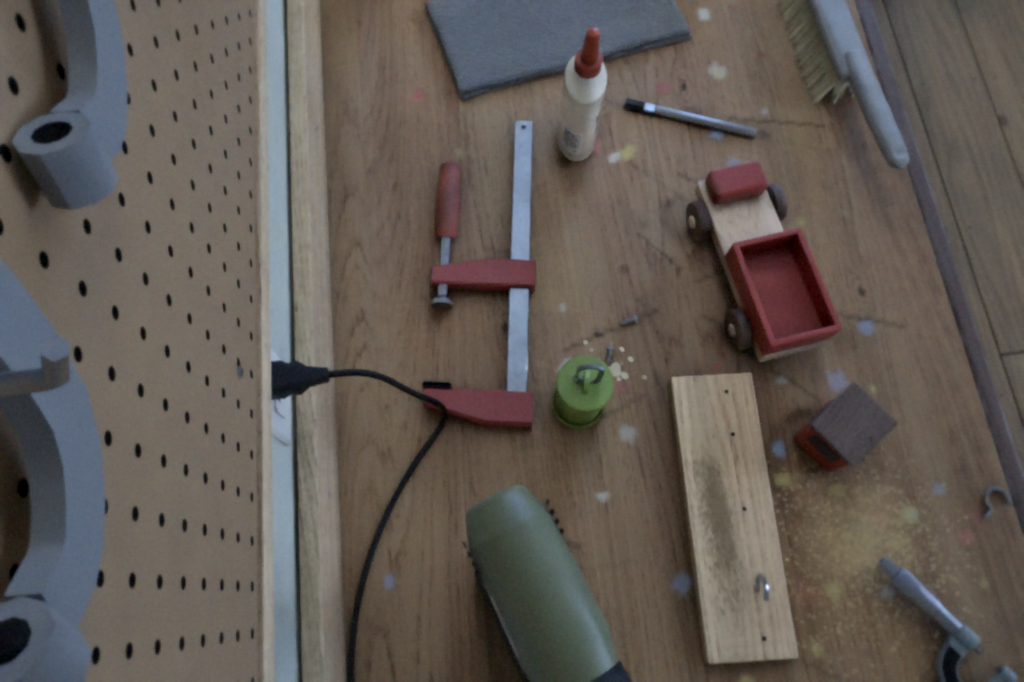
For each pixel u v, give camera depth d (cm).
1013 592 71.4
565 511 73.5
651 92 88.8
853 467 75.0
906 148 86.6
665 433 76.0
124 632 29.0
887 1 205.2
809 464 75.1
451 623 70.2
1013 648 69.8
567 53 89.1
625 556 72.2
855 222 83.6
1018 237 183.0
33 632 20.0
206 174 43.8
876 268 81.9
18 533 23.1
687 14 92.4
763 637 68.2
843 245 82.7
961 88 196.5
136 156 34.5
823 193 84.7
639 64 90.0
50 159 24.2
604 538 72.7
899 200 84.5
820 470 74.9
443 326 79.4
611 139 86.7
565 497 73.9
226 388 43.5
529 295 80.6
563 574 49.0
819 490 74.3
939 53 199.9
